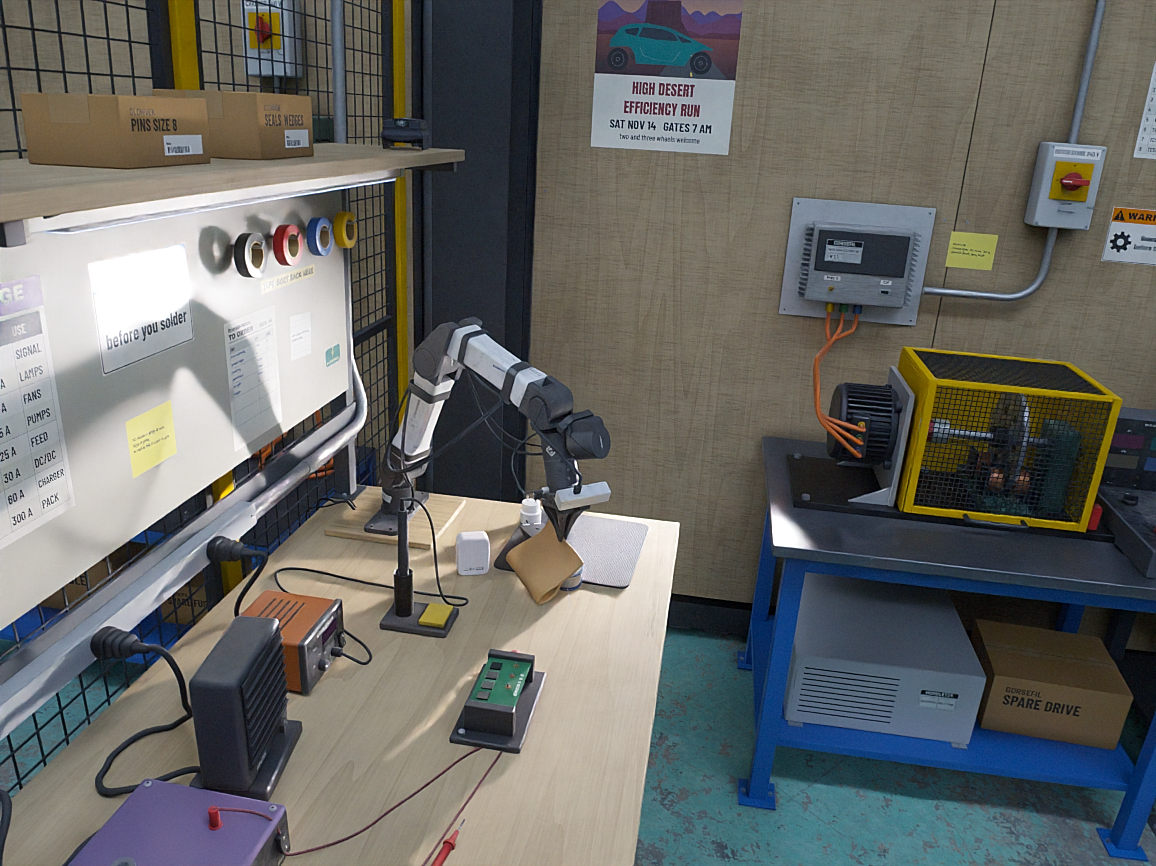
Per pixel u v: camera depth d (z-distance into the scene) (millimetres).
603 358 2739
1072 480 2065
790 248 2524
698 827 2230
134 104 839
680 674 2860
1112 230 2366
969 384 2033
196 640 1362
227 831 916
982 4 2236
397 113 2286
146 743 1134
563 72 2470
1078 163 2245
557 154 2551
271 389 1486
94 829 991
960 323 2522
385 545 1699
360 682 1287
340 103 1666
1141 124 2265
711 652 2990
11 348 906
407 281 2760
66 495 1014
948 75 2307
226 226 1292
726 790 2363
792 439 2707
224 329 1318
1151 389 2491
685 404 2746
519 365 1508
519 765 1140
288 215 1477
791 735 2320
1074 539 2119
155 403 1168
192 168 886
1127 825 2167
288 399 1552
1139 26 2189
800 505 2211
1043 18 2222
